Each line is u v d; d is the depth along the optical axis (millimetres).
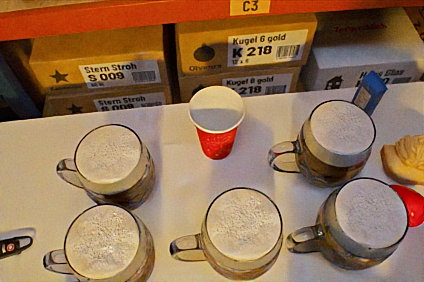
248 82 893
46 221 559
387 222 417
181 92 902
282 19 760
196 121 559
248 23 757
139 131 638
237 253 404
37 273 519
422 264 508
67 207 570
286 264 516
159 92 888
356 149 465
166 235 543
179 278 511
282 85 915
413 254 516
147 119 650
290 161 599
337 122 489
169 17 649
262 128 633
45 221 559
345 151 464
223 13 652
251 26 752
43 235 548
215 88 545
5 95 776
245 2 635
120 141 484
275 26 754
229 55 812
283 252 525
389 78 916
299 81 1008
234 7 643
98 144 483
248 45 792
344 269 509
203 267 518
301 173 588
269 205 432
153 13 639
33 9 622
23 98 807
